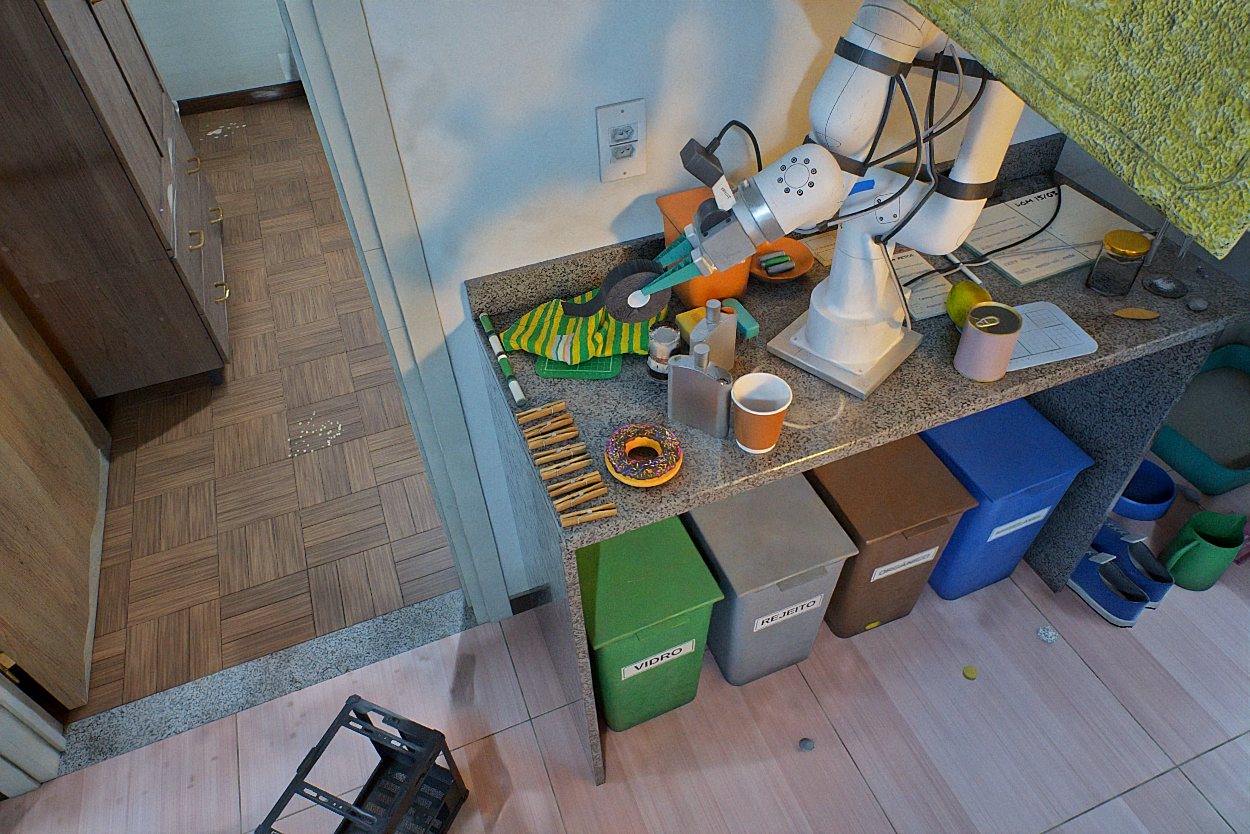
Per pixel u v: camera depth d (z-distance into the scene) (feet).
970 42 1.928
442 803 5.119
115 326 7.570
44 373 6.935
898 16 2.833
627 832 5.292
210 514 7.274
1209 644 6.130
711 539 5.191
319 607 6.557
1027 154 5.181
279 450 7.811
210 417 8.162
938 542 5.581
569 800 5.442
